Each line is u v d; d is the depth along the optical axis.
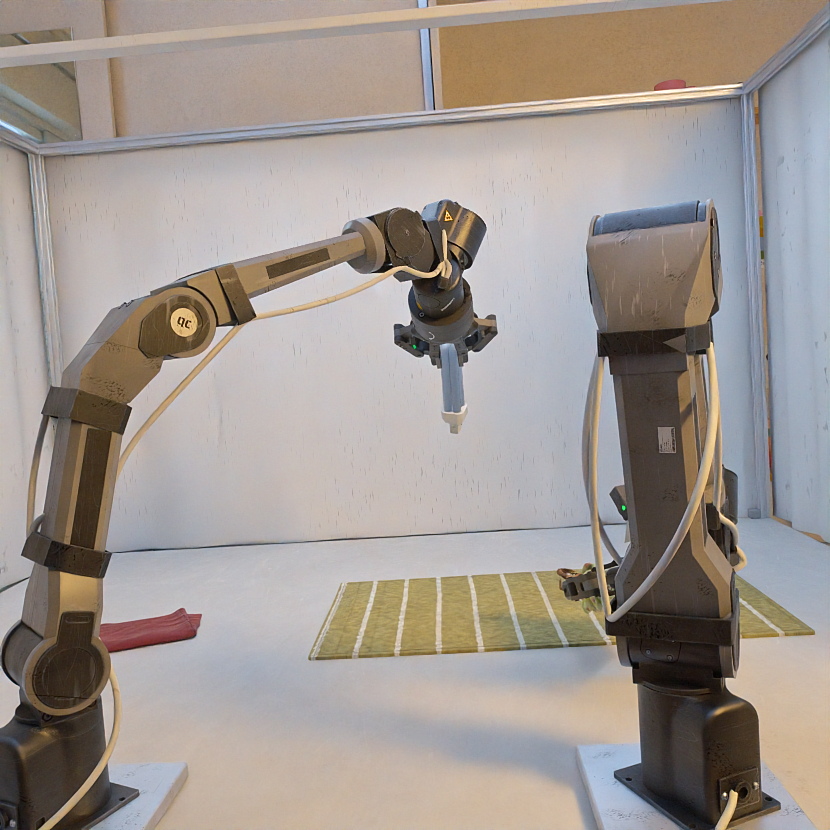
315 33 1.159
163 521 1.663
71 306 1.638
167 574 1.441
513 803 0.623
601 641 0.948
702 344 0.519
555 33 2.202
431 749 0.720
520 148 1.569
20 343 1.539
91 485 0.618
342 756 0.718
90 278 1.631
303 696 0.857
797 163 1.382
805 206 1.357
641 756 0.606
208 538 1.657
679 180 1.565
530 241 1.578
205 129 1.734
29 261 1.577
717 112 1.547
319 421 1.629
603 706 0.783
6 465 1.454
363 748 0.730
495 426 1.611
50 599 0.593
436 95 1.665
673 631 0.565
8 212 1.525
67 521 0.606
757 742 0.559
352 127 1.556
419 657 0.948
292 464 1.631
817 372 1.345
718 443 0.609
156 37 1.155
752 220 1.528
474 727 0.757
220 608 1.206
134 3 1.725
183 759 0.733
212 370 1.636
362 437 1.627
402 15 1.135
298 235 1.605
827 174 1.283
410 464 1.623
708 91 1.521
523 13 1.140
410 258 0.823
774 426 1.556
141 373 0.632
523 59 2.211
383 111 1.710
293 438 1.628
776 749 0.678
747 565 1.242
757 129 2.188
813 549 1.310
